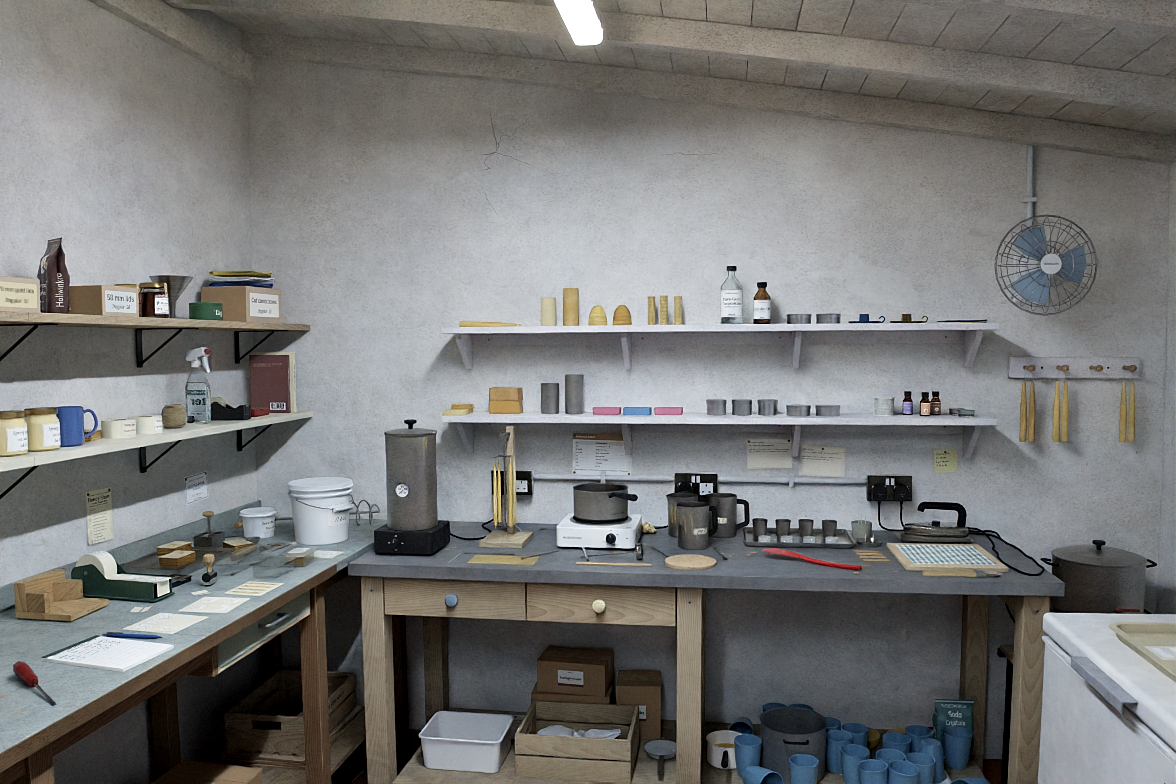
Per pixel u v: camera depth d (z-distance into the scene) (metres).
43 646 1.833
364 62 3.108
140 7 2.528
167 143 2.751
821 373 2.992
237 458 3.181
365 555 2.679
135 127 2.592
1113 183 2.817
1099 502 2.880
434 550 2.677
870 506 2.992
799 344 2.867
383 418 3.229
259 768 2.496
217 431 2.635
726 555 2.655
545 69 3.014
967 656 2.890
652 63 2.884
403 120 3.156
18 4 2.121
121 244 2.540
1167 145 2.734
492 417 2.961
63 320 1.993
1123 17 1.784
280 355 3.144
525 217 3.111
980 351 2.911
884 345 2.956
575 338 3.085
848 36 2.368
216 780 2.420
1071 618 2.145
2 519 2.097
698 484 3.032
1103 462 2.871
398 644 3.203
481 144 3.118
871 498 2.944
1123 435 2.800
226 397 3.109
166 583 2.210
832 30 2.343
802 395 3.005
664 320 2.935
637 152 3.040
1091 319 2.853
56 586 2.102
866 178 2.933
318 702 2.542
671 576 2.445
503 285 3.135
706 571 2.469
